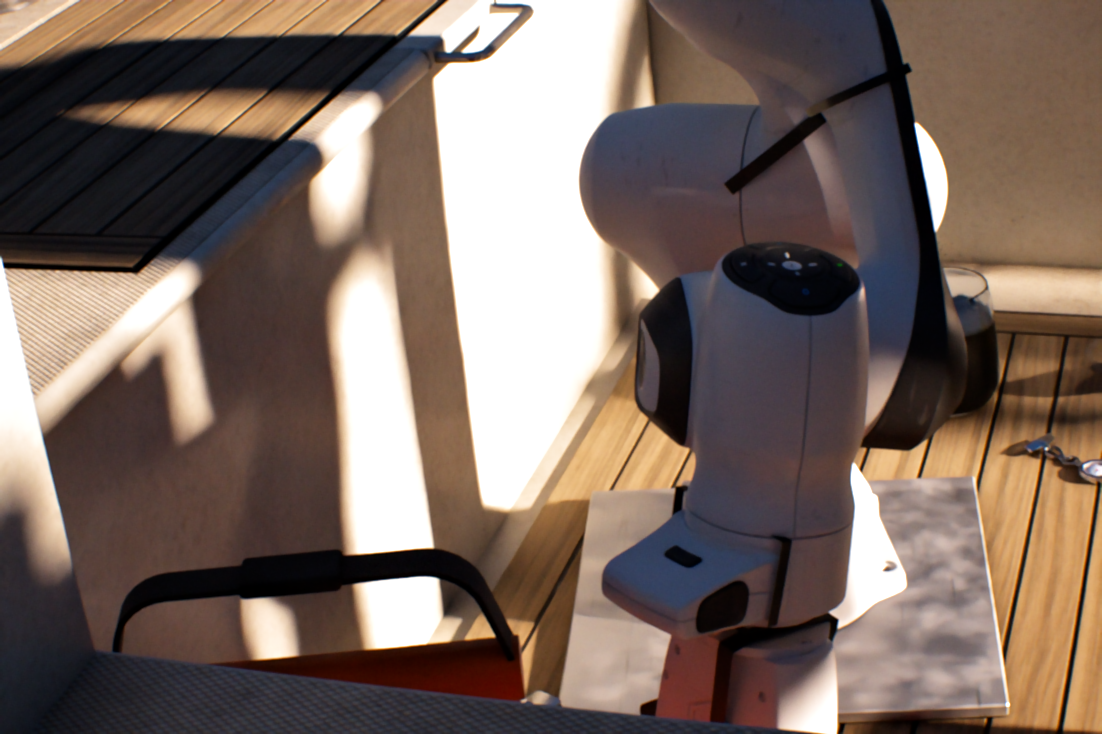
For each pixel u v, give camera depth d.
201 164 1.305
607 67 1.931
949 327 1.089
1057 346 1.885
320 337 1.354
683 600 0.990
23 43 1.614
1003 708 1.392
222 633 1.240
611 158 1.387
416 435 1.525
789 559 1.012
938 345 1.083
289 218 1.299
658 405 1.064
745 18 1.083
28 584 0.757
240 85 1.443
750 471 1.004
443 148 1.544
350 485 1.414
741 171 1.344
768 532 1.007
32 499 0.757
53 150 1.365
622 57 1.977
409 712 0.752
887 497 1.655
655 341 1.066
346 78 1.434
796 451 0.994
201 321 1.194
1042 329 1.919
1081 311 1.946
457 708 0.752
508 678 0.993
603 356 1.970
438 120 1.531
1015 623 1.496
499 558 1.667
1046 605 1.512
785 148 1.326
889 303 1.090
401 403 1.494
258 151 1.315
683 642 1.083
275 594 0.968
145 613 1.147
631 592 1.010
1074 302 1.965
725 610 1.004
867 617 1.505
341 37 1.522
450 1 1.580
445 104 1.543
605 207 1.395
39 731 0.761
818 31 1.086
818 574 1.021
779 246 1.026
